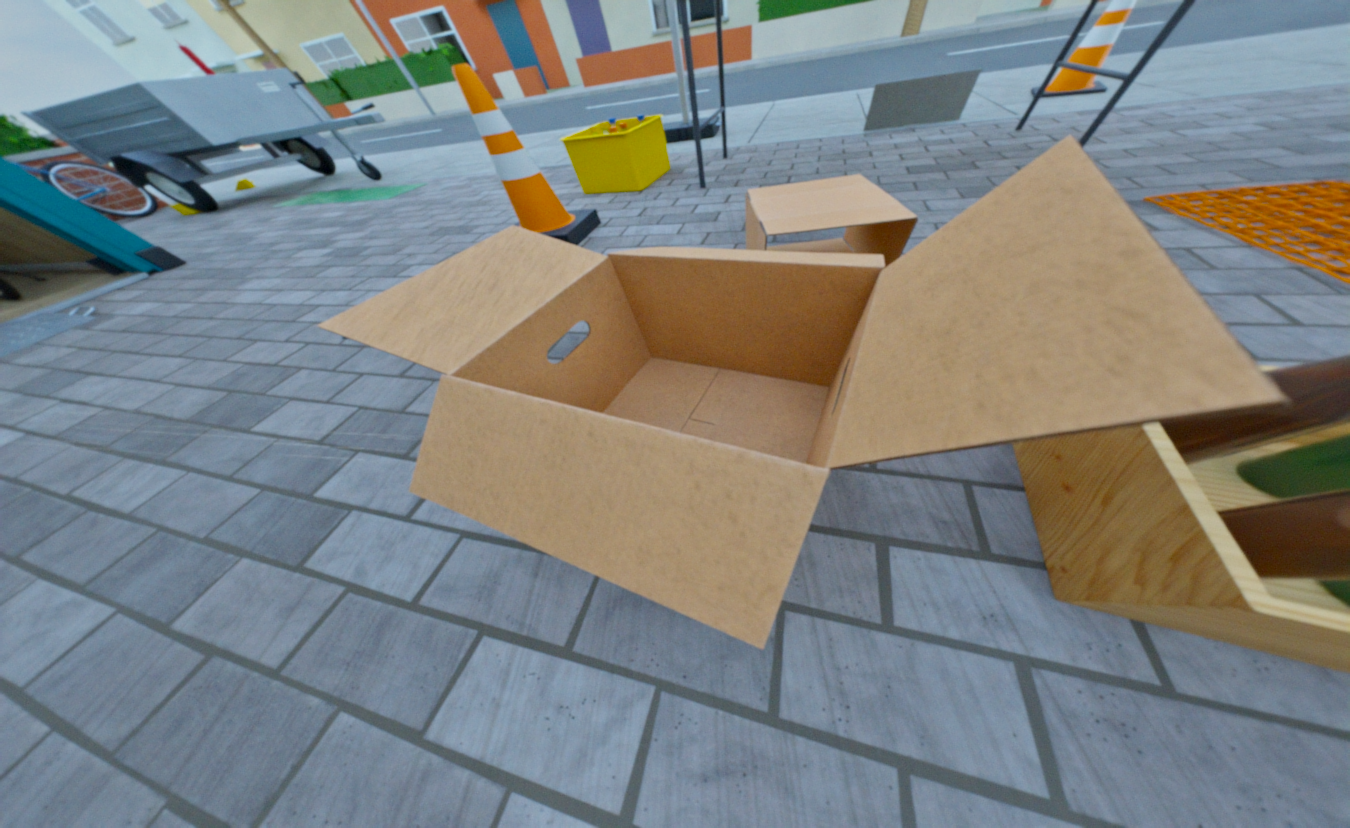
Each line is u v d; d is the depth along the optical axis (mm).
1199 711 265
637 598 372
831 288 383
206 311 1145
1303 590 283
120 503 575
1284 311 538
